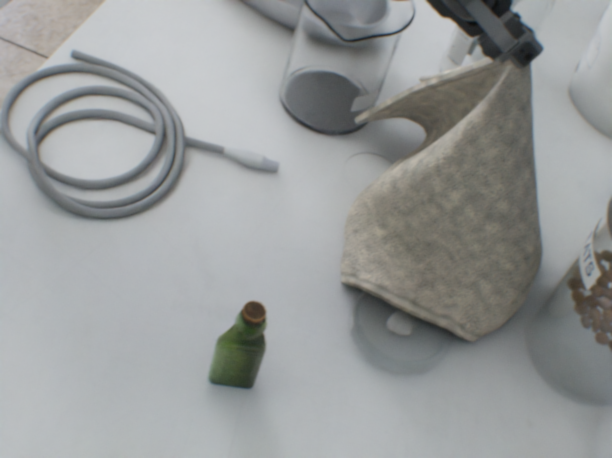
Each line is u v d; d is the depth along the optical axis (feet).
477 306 2.098
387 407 1.957
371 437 1.902
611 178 2.599
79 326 1.918
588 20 3.122
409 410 1.963
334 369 1.990
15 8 6.880
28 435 1.734
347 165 2.392
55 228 2.065
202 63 2.525
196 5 2.685
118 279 2.016
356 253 2.143
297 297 2.092
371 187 2.170
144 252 2.078
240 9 2.716
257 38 2.644
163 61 2.498
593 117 2.709
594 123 2.718
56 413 1.779
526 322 2.188
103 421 1.792
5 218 2.051
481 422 1.981
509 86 1.827
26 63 6.518
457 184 1.967
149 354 1.914
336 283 2.141
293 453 1.840
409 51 2.760
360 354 2.030
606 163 2.637
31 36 6.712
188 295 2.031
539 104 2.740
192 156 2.296
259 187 2.278
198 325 1.987
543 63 2.883
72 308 1.942
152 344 1.931
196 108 2.407
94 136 2.269
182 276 2.060
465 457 1.916
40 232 2.049
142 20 2.591
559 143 2.644
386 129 2.513
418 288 2.106
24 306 1.918
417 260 2.144
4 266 1.969
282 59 2.607
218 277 2.080
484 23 1.475
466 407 1.998
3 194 2.093
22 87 2.304
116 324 1.942
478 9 1.475
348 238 2.184
